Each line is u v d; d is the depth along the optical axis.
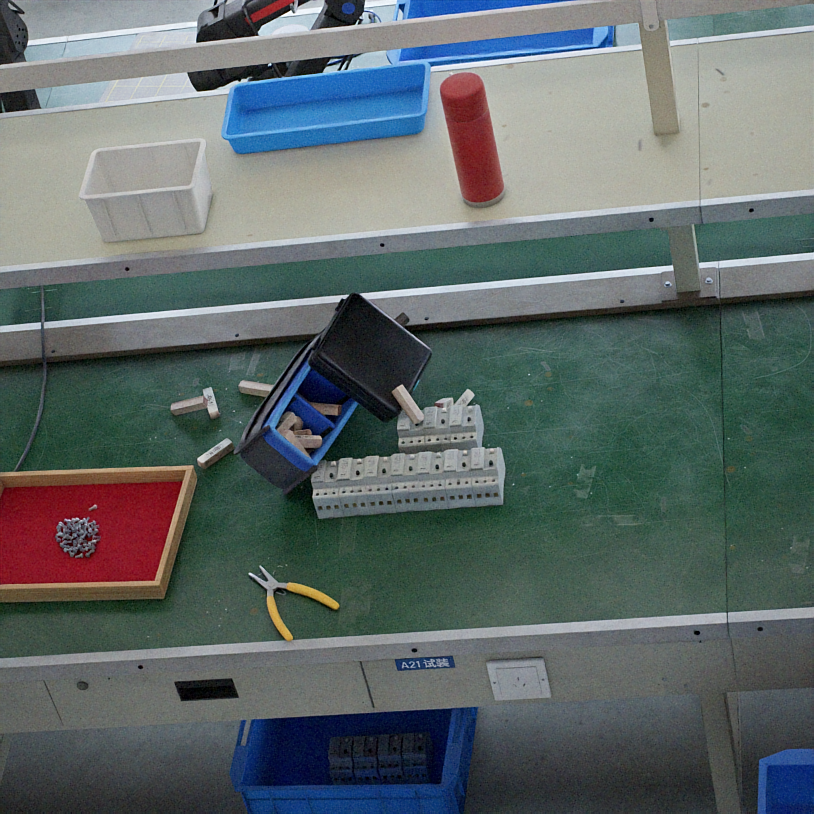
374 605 3.566
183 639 3.589
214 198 3.816
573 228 3.619
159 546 3.737
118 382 4.060
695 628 3.424
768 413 3.709
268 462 3.715
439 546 3.631
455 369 3.923
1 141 4.051
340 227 3.698
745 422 3.704
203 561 3.703
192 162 3.793
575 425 3.771
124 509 3.814
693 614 3.435
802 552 3.484
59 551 3.771
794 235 4.011
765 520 3.544
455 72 3.948
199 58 3.679
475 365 3.921
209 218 3.779
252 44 3.653
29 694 3.684
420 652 3.510
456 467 3.658
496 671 3.542
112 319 4.174
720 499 3.593
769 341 3.830
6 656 3.632
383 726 4.363
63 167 3.959
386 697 3.618
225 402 3.970
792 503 3.559
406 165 3.784
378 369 3.748
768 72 3.786
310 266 4.195
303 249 3.692
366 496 3.683
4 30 4.175
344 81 3.937
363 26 3.619
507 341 3.950
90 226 3.823
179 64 3.690
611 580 3.514
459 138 3.583
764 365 3.791
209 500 3.802
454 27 3.601
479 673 3.562
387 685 3.598
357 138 3.848
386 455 3.802
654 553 3.537
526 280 4.040
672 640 3.446
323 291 4.137
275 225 3.733
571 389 3.834
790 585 3.441
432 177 3.748
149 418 3.976
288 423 3.716
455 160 3.629
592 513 3.622
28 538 3.807
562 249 4.099
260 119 3.947
